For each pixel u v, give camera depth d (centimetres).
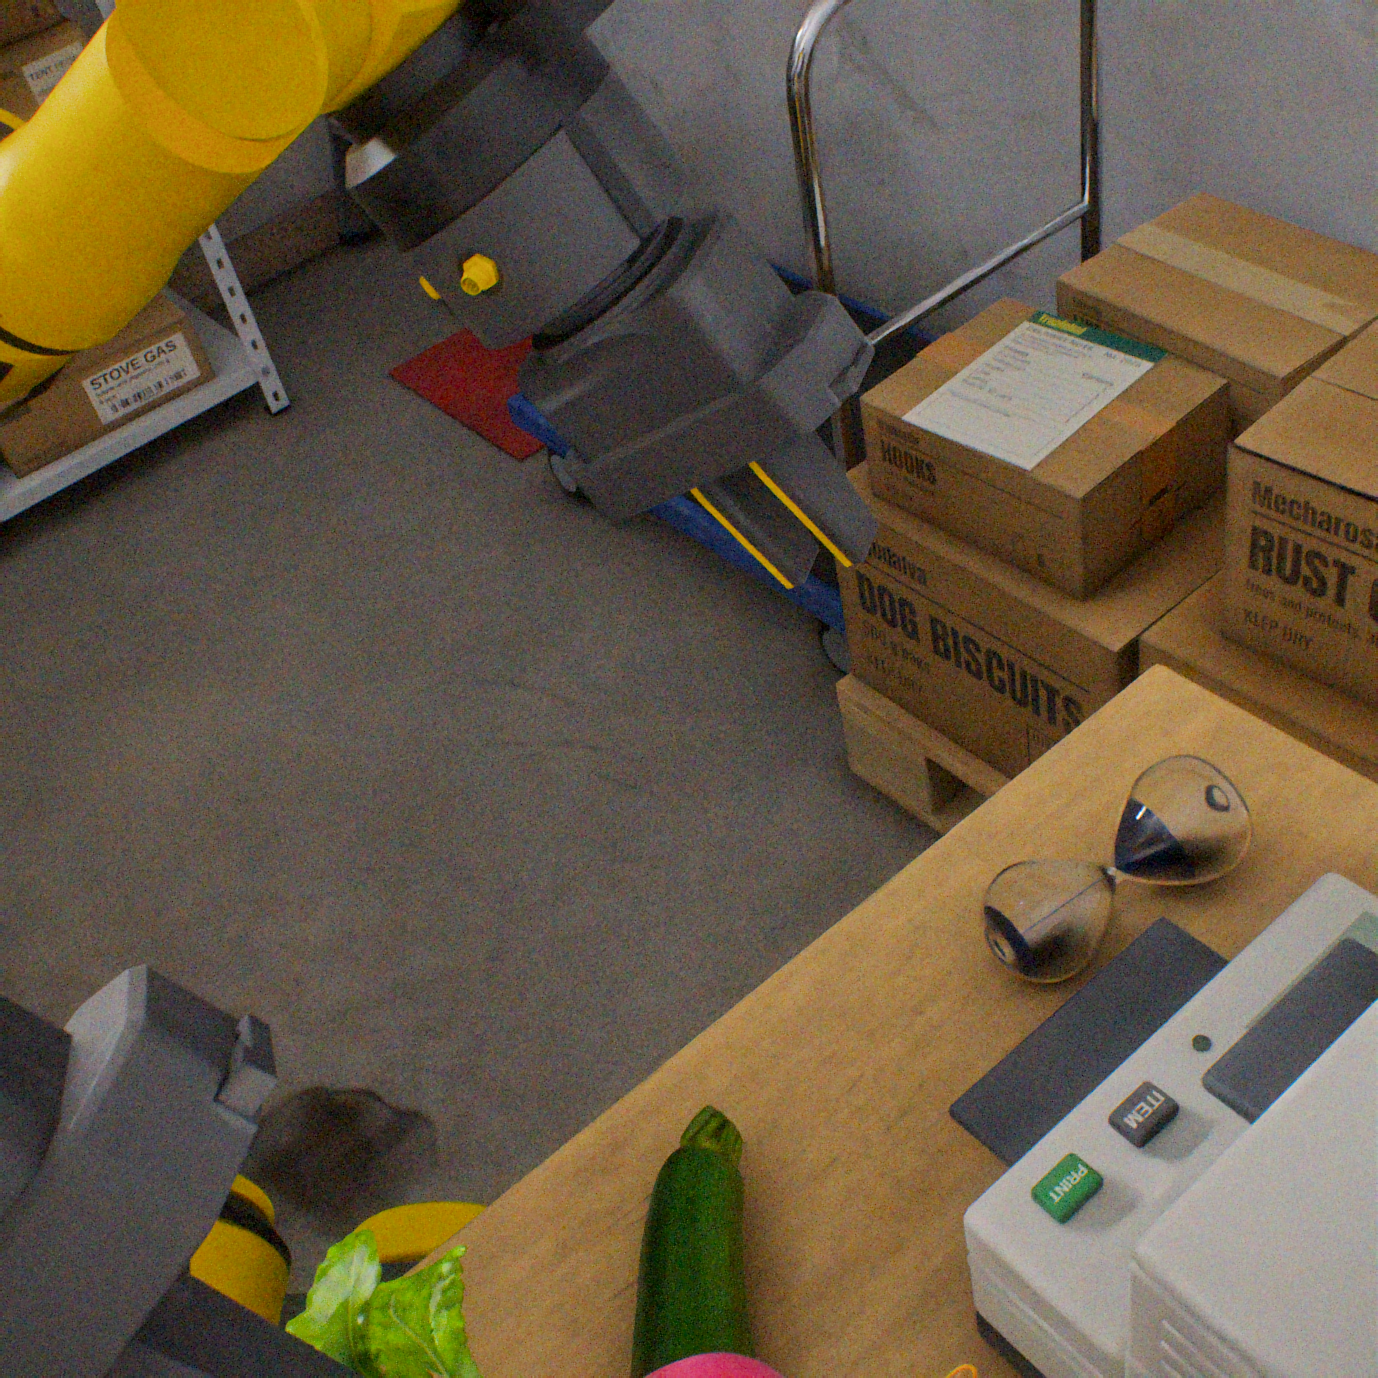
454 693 218.0
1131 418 146.6
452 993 181.9
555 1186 64.5
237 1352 25.8
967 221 222.1
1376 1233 41.2
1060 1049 58.4
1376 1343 39.3
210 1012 25.6
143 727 224.6
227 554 250.5
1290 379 151.1
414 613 231.8
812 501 56.1
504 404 265.6
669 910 184.8
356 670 225.1
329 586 240.0
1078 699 152.0
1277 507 124.4
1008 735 165.8
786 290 53.9
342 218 311.4
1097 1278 49.0
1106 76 189.0
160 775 216.8
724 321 51.1
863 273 247.3
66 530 263.4
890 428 155.7
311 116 45.6
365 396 276.4
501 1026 177.5
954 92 210.2
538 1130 167.3
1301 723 129.6
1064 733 157.2
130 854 207.1
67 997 191.8
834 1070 66.0
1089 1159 51.8
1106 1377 48.8
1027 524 147.8
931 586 161.3
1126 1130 51.6
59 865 208.0
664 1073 67.4
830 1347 58.0
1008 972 67.9
